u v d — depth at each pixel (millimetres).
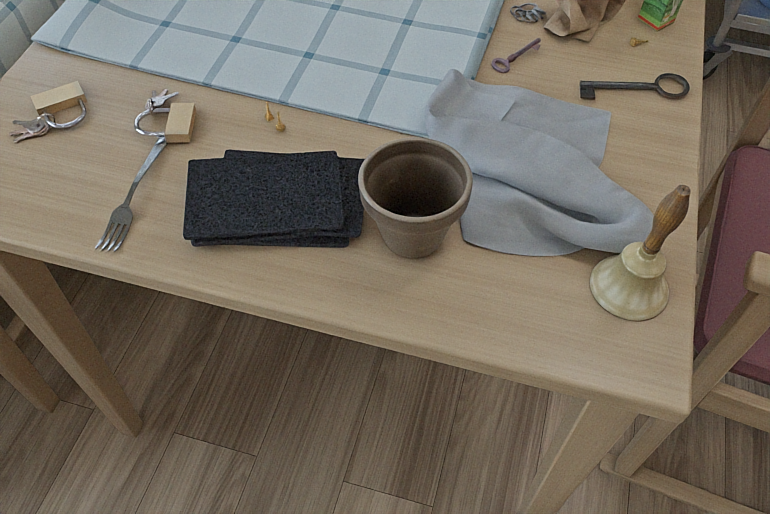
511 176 807
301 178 799
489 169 813
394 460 1397
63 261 777
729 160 1269
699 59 967
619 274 714
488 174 814
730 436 1433
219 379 1493
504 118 873
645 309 722
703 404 1084
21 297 968
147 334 1554
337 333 734
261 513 1335
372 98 906
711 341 985
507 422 1445
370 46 964
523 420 1448
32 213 799
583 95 913
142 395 1471
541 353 703
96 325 1565
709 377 1016
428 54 953
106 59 947
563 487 983
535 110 879
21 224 789
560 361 698
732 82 2055
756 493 1367
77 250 770
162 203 809
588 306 736
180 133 850
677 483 1360
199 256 767
